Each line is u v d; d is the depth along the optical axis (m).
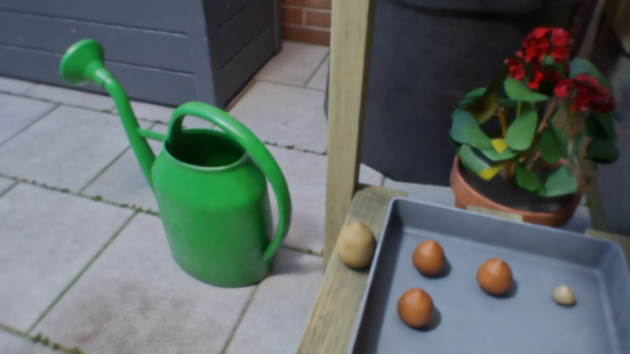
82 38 1.170
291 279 0.791
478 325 0.458
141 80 1.194
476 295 0.487
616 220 0.874
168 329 0.711
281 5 1.537
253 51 1.330
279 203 0.651
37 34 1.209
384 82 0.911
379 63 0.902
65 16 1.144
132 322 0.719
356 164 0.596
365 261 0.497
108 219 0.900
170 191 0.678
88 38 1.164
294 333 0.708
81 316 0.726
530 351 0.436
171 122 0.675
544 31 0.629
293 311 0.740
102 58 0.734
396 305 0.476
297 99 1.284
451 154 0.937
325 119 1.202
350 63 0.509
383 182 1.003
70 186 0.978
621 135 0.931
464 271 0.513
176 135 0.701
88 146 1.095
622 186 0.878
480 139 0.649
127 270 0.801
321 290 0.495
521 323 0.460
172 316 0.729
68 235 0.865
